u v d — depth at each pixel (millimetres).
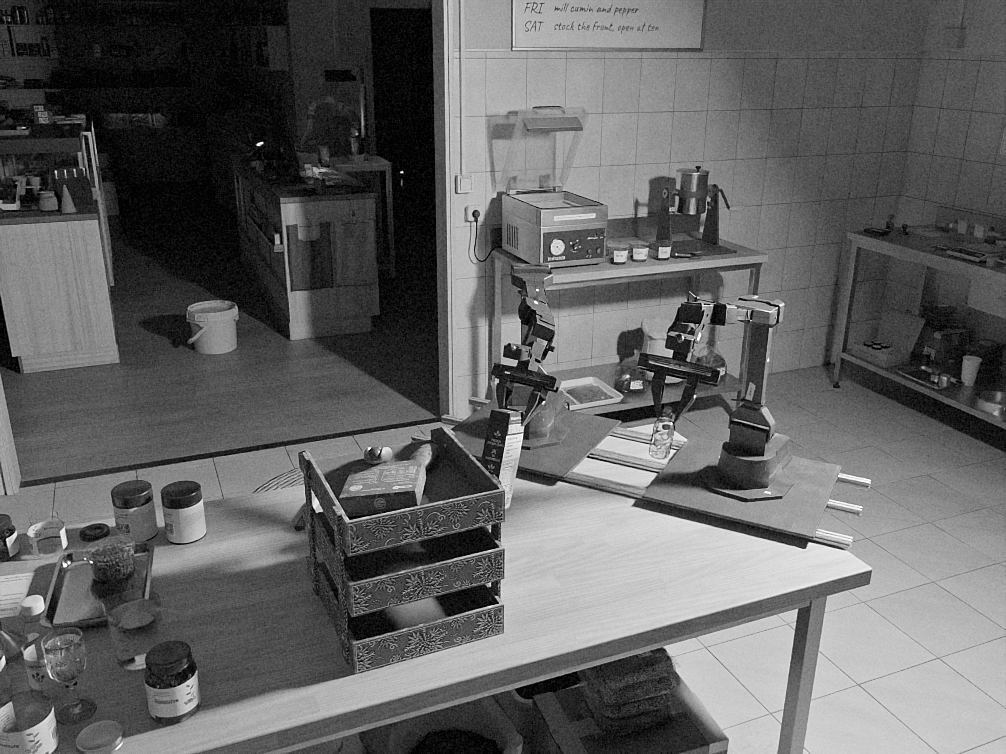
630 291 4793
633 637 1633
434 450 1728
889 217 4845
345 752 2204
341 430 4539
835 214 5174
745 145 4780
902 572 3382
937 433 4582
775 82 4727
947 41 4831
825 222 5164
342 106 6901
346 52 7993
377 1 7946
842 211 5187
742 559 1865
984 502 3901
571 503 2081
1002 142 4655
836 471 2189
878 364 4873
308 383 5143
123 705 1442
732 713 2667
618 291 4764
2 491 3864
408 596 1511
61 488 3934
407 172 11655
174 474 4070
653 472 2233
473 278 4409
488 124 4186
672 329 1682
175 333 5971
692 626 1685
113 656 1555
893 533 3648
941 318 4906
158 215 9797
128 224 9324
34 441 4380
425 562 1619
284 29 7900
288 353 5621
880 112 5063
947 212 5000
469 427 2412
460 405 4611
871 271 5426
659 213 4707
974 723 2638
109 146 11037
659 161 4607
